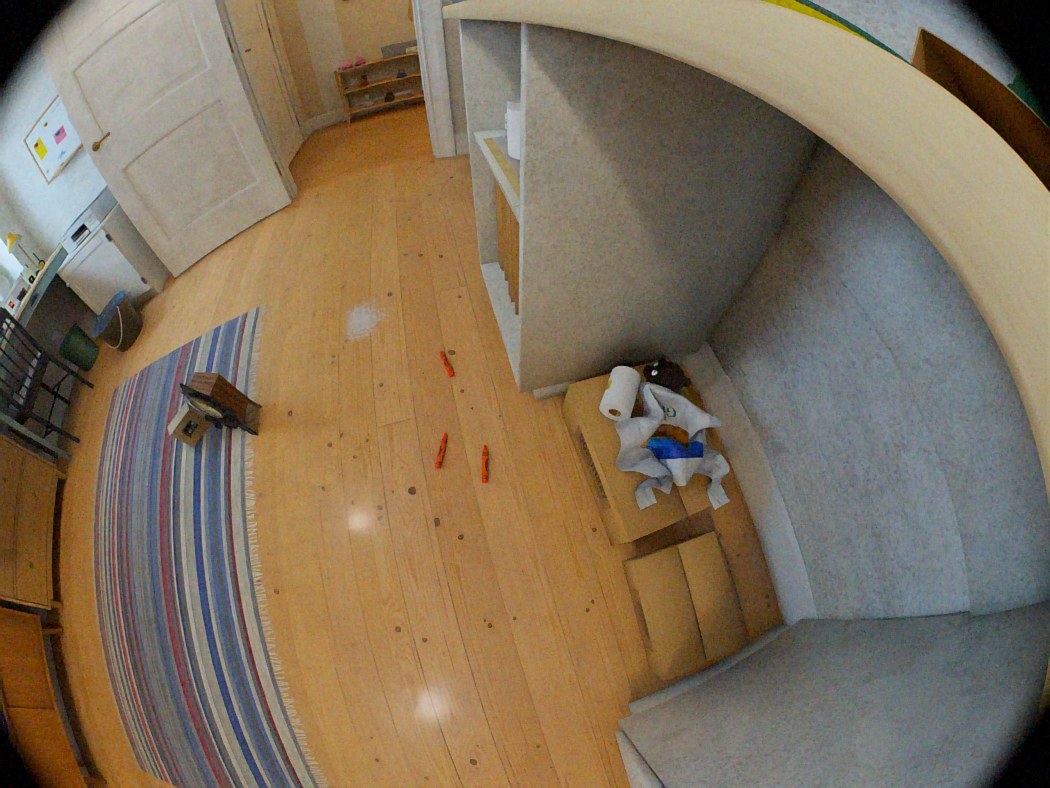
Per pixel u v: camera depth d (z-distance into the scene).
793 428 0.638
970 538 0.175
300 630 0.678
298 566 0.753
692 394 0.976
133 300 1.211
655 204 0.434
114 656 0.475
